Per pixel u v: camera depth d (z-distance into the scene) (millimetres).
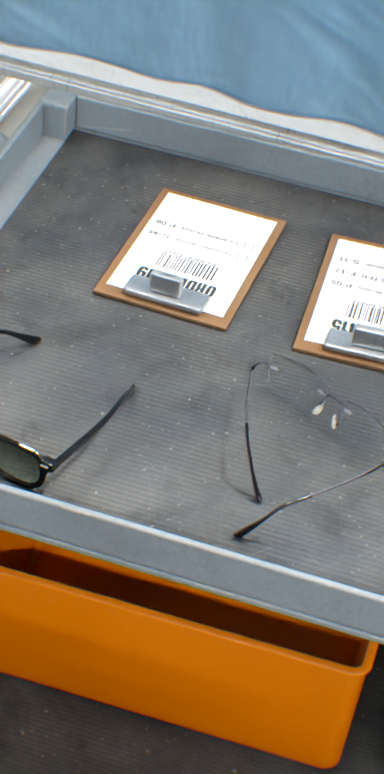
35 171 1504
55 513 1135
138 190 1490
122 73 1760
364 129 1701
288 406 1281
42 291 1366
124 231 1440
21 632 1429
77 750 1425
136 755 1427
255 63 1677
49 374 1286
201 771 1419
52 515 1138
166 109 1782
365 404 1290
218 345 1331
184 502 1191
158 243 1423
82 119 1554
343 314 1368
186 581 1137
